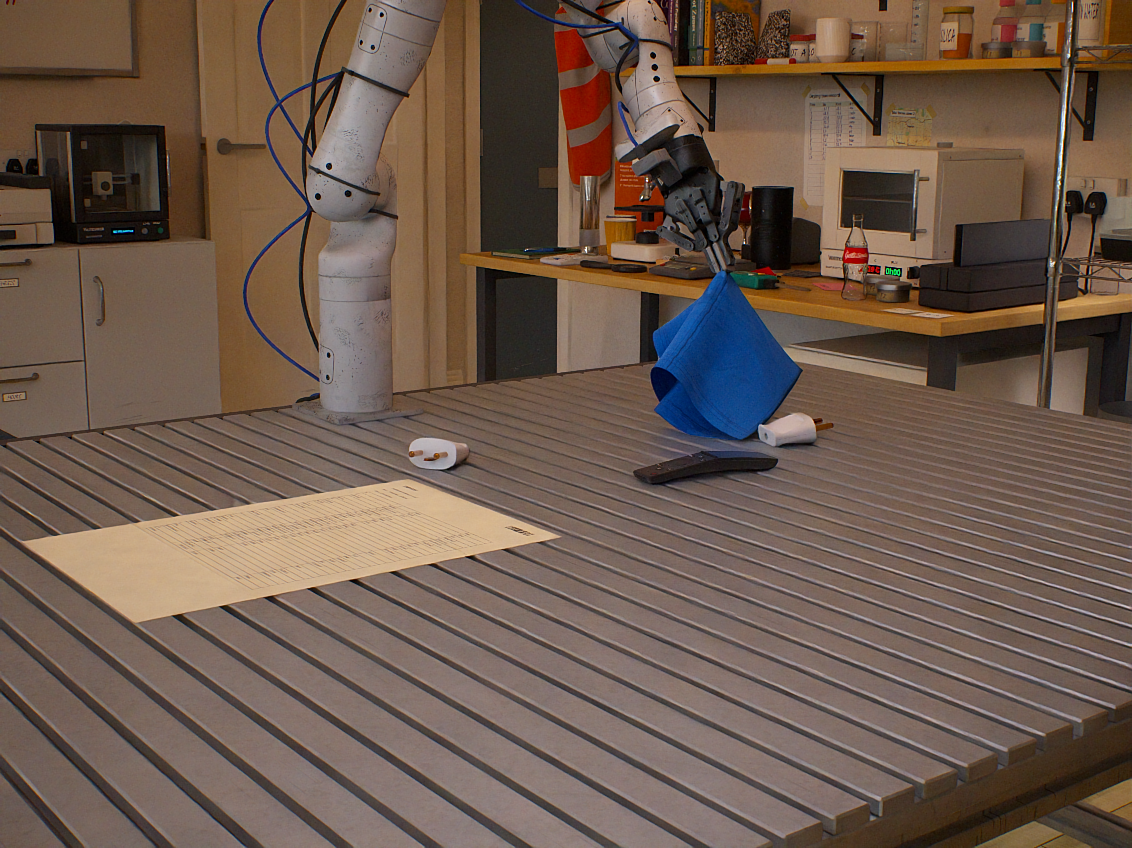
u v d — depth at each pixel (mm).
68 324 4433
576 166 4505
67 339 4439
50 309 4393
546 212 6024
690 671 1064
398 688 1028
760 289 3266
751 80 4085
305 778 889
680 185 1863
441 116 5489
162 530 1404
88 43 4794
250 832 825
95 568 1288
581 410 1980
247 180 4997
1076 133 3321
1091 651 1110
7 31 4638
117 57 4858
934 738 953
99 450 1739
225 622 1157
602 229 4666
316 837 818
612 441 1797
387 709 1008
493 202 5860
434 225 5549
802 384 2181
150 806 852
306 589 1237
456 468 1656
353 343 1894
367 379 1907
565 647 1109
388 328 1921
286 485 1576
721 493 1558
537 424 1890
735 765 912
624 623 1172
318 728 961
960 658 1093
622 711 994
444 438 1806
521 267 3803
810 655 1097
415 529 1415
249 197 5012
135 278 4534
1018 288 2989
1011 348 3197
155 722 968
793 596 1240
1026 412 1991
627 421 1913
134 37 4876
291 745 952
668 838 820
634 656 1103
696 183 1851
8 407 4367
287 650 1098
